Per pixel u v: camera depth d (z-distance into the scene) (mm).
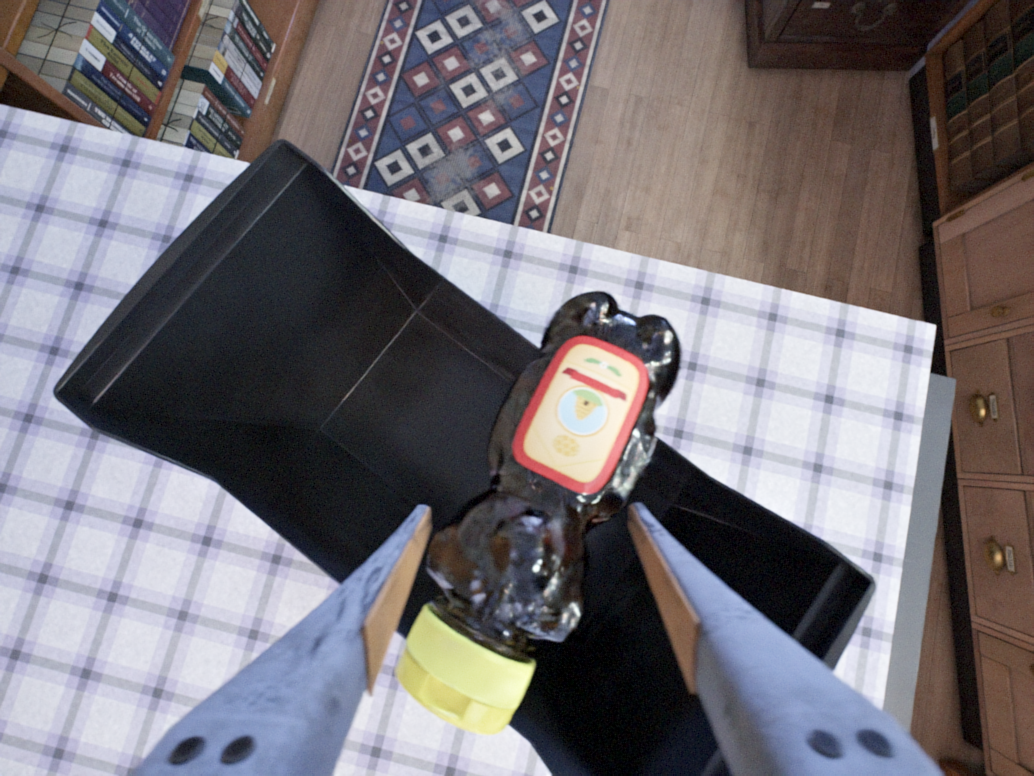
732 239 1441
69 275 501
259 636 456
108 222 509
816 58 1473
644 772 247
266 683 87
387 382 485
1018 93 1160
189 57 1217
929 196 1424
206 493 473
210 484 474
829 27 1380
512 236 509
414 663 144
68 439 479
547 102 1491
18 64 807
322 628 102
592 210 1451
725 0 1546
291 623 457
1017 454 1106
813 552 243
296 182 252
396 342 490
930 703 1274
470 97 1493
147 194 513
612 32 1529
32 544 466
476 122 1482
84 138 521
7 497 472
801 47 1440
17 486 473
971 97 1286
